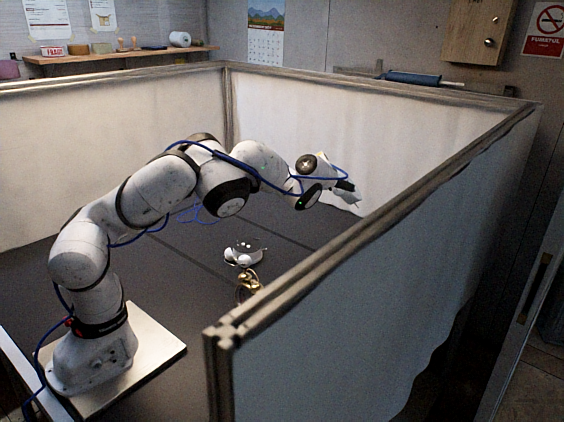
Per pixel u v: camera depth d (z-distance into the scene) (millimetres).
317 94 1723
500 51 1638
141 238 1585
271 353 357
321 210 1832
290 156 1943
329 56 2239
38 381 985
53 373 970
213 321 1178
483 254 1220
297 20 2291
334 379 526
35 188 1493
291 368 398
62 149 1530
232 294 1289
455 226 803
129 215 831
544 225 1832
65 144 1532
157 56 2543
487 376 2032
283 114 1888
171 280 1349
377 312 557
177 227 1668
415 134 1497
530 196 1828
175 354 1043
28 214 1502
